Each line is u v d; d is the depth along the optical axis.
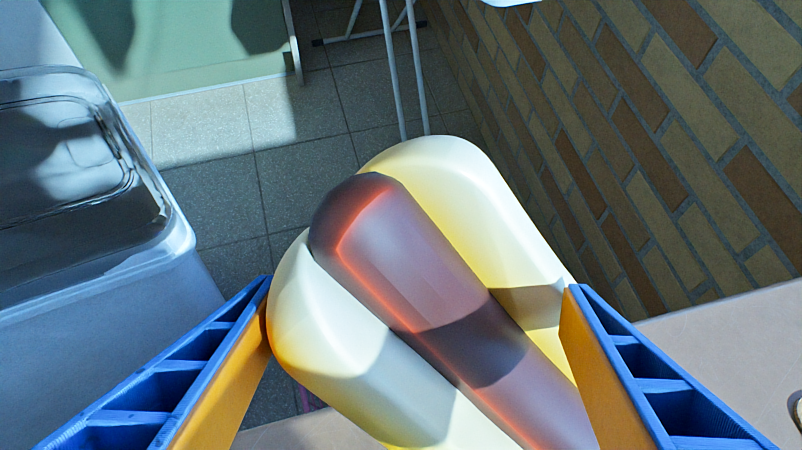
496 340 0.117
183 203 1.509
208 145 1.620
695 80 0.741
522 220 0.112
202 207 1.502
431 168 0.100
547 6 1.083
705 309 0.416
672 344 0.400
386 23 1.392
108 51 1.462
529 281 0.118
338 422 0.370
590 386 0.097
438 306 0.105
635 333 0.097
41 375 0.800
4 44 1.368
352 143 1.631
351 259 0.093
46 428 0.918
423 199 0.106
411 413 0.105
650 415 0.076
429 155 0.100
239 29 1.513
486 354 0.116
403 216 0.095
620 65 0.892
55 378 0.827
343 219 0.092
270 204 1.509
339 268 0.095
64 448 0.073
